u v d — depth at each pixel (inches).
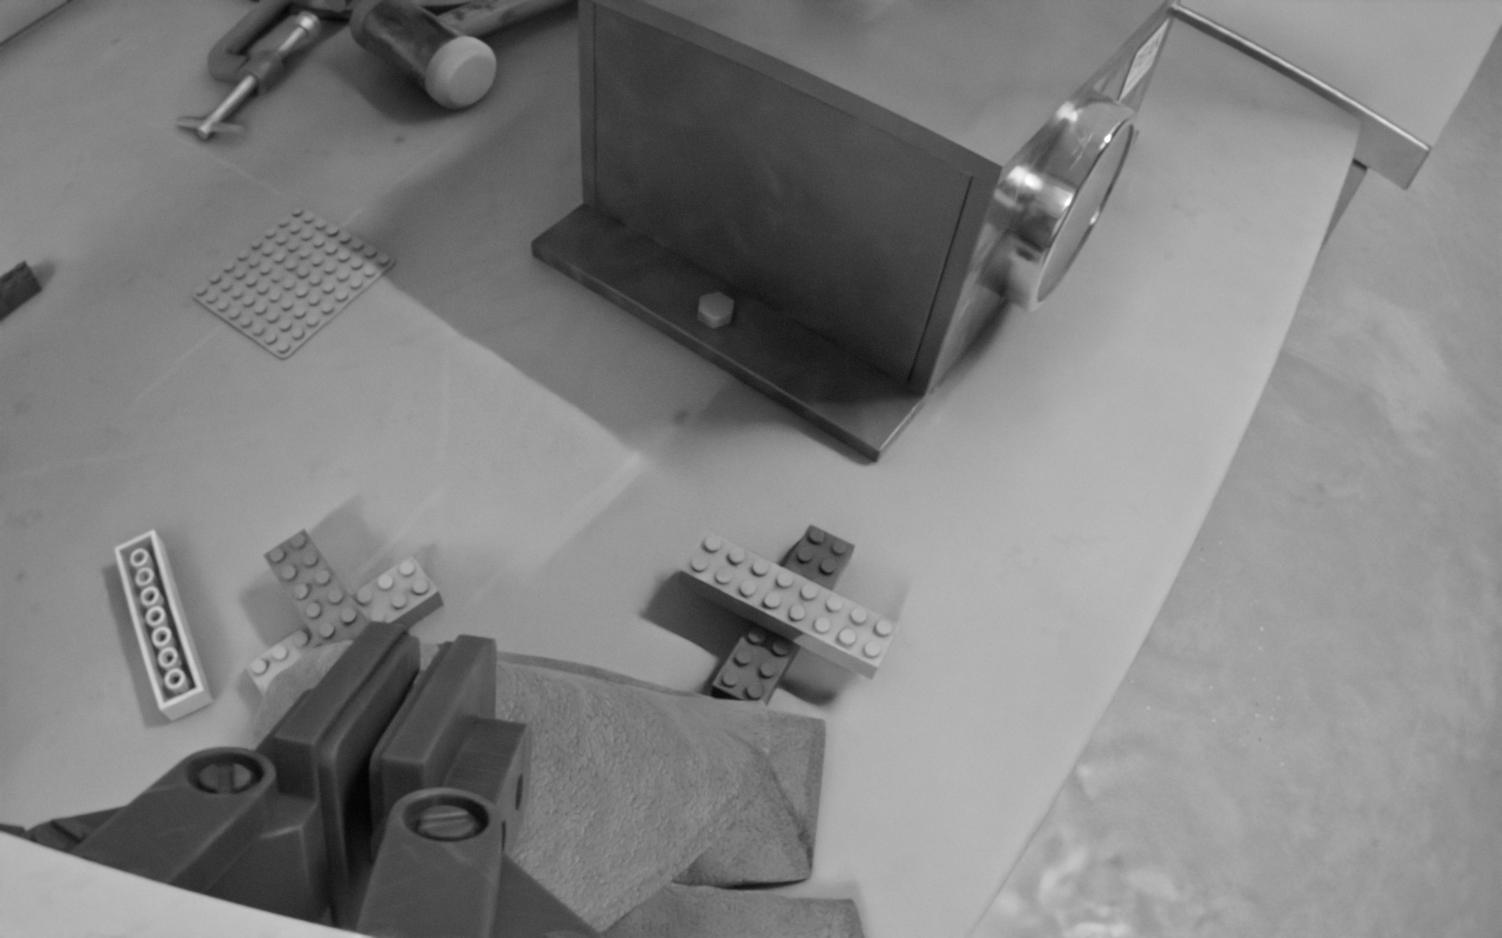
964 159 11.21
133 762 10.41
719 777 8.04
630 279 15.18
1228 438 14.96
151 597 11.41
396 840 3.75
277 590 12.02
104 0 20.20
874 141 11.81
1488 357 70.17
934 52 12.24
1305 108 21.36
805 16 12.45
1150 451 14.64
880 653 11.57
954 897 10.67
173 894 2.74
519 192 16.59
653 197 14.95
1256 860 45.60
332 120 17.48
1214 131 20.02
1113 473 14.34
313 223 15.76
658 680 11.93
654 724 7.66
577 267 15.24
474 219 16.13
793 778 10.97
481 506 13.06
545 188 16.70
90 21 19.61
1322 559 56.86
